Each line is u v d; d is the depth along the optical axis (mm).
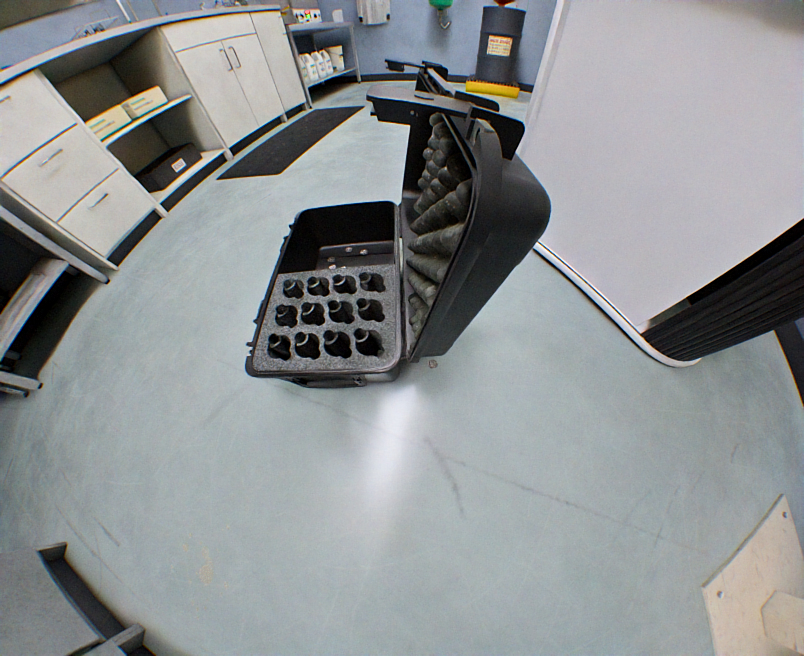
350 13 1689
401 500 421
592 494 402
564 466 436
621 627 256
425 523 399
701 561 286
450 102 125
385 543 381
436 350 330
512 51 1591
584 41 274
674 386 500
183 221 934
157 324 634
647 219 399
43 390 500
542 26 1502
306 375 385
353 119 1486
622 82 278
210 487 417
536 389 521
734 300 296
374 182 962
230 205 955
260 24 945
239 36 959
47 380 522
